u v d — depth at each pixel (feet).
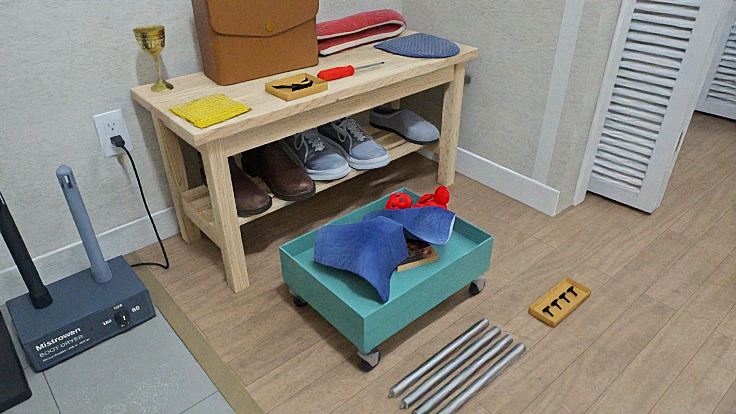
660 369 3.643
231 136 3.708
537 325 4.003
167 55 4.318
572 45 4.468
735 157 6.306
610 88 4.783
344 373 3.633
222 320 4.071
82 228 3.716
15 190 3.980
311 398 3.462
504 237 4.965
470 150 5.818
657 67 4.651
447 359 3.731
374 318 3.312
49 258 4.327
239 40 4.061
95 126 4.173
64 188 3.540
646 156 5.036
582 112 4.708
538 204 5.321
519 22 4.773
